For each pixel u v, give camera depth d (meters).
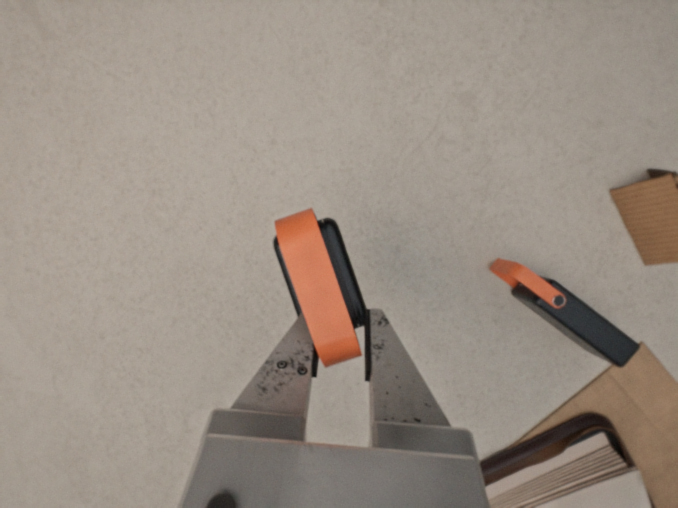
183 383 0.453
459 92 0.412
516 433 0.459
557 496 0.440
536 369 0.449
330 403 0.455
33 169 0.423
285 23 0.404
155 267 0.436
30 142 0.420
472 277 0.436
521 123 0.416
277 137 0.418
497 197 0.425
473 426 0.458
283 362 0.134
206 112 0.415
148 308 0.442
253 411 0.115
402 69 0.409
